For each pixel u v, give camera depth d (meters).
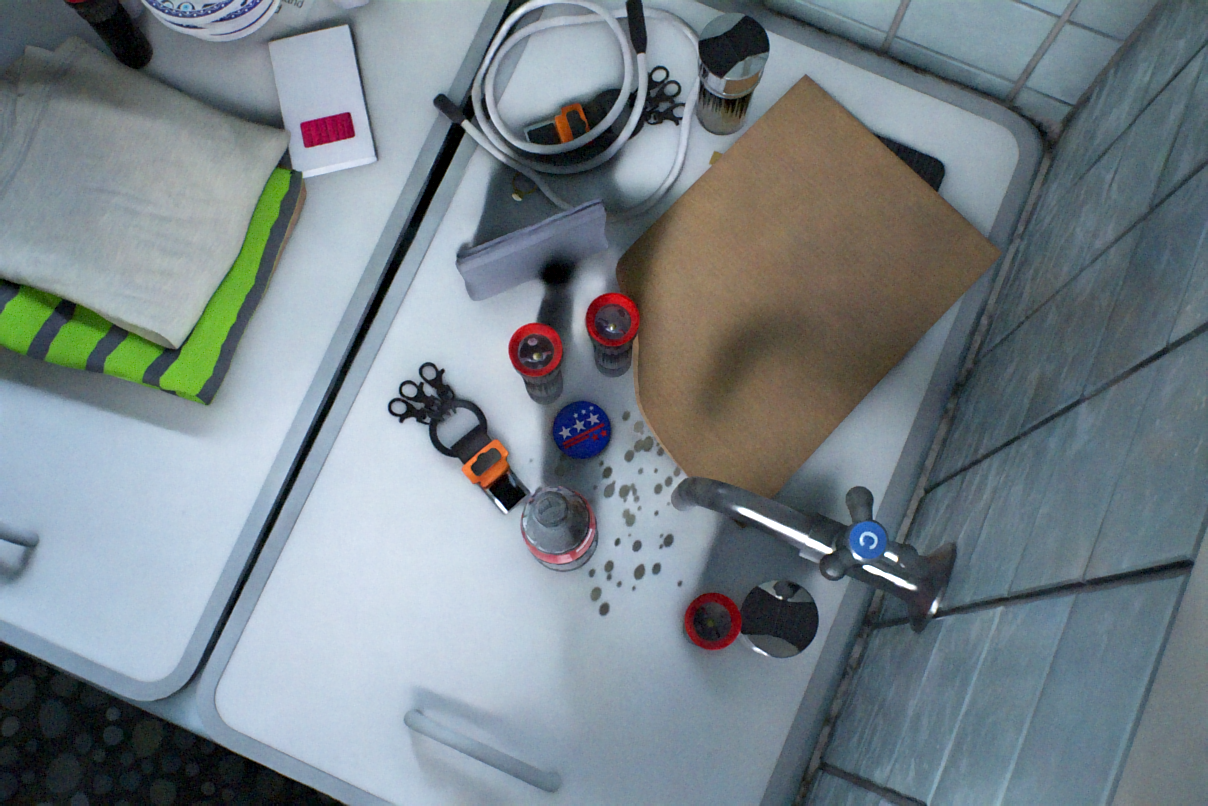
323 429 1.022
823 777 0.941
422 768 0.976
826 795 0.903
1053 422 0.709
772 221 1.045
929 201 1.047
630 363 1.022
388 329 1.038
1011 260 1.059
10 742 1.600
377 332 1.037
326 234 1.055
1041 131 1.107
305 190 1.053
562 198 1.059
